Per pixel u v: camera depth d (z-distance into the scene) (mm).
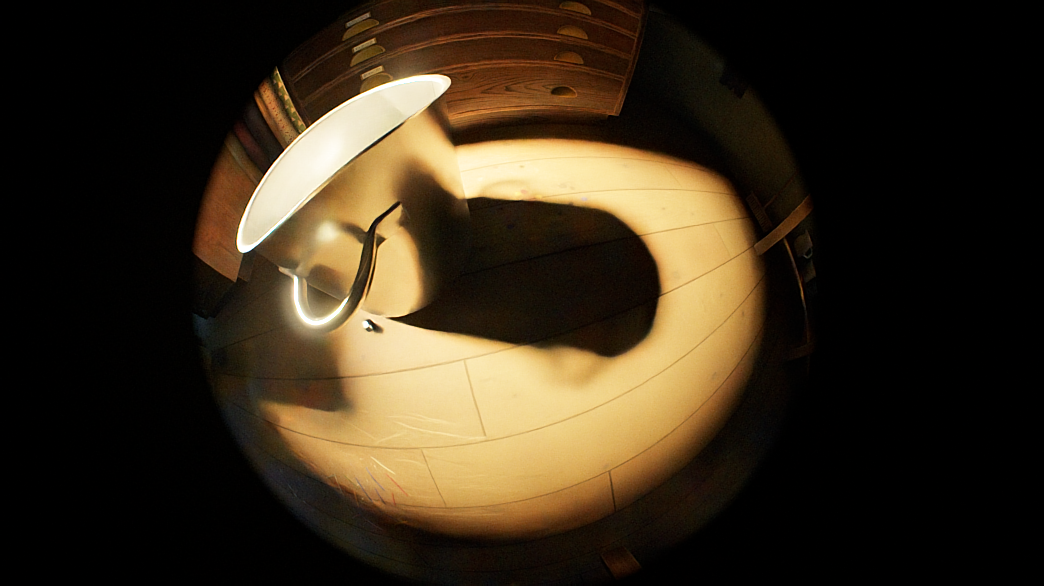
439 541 174
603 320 372
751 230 511
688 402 294
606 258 421
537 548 171
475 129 595
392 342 355
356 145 276
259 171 337
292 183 193
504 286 397
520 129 612
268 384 274
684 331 357
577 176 515
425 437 291
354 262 169
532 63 359
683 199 516
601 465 265
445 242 273
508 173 513
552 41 280
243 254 361
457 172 249
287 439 219
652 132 710
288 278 405
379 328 364
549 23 215
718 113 536
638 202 489
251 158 234
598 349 353
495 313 379
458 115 497
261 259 439
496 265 413
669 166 588
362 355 342
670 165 593
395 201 158
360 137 267
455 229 287
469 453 283
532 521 215
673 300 385
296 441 227
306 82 143
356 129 246
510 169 520
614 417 303
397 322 370
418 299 312
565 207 470
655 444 268
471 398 323
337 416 286
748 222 531
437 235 247
